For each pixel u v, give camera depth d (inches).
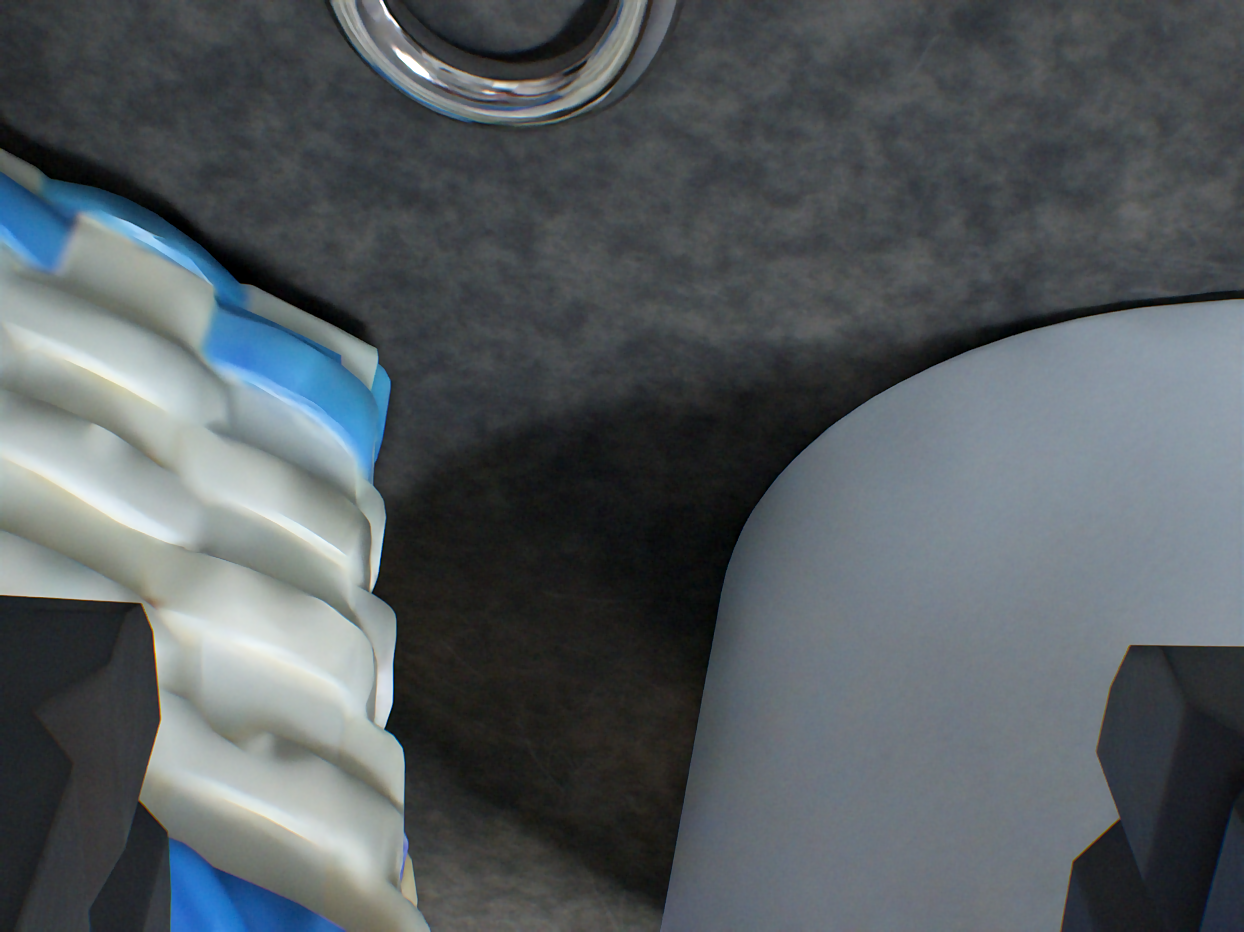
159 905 2.61
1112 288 9.83
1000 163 9.38
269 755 8.43
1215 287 9.71
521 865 15.03
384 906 8.56
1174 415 9.28
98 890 2.33
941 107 9.21
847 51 9.07
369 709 9.19
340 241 10.52
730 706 10.35
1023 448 9.55
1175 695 2.32
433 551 12.35
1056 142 9.24
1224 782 2.26
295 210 10.41
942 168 9.47
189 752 8.18
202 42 9.68
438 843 15.00
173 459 9.20
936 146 9.38
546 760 13.89
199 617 8.64
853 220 9.80
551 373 10.98
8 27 9.83
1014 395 9.81
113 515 8.77
